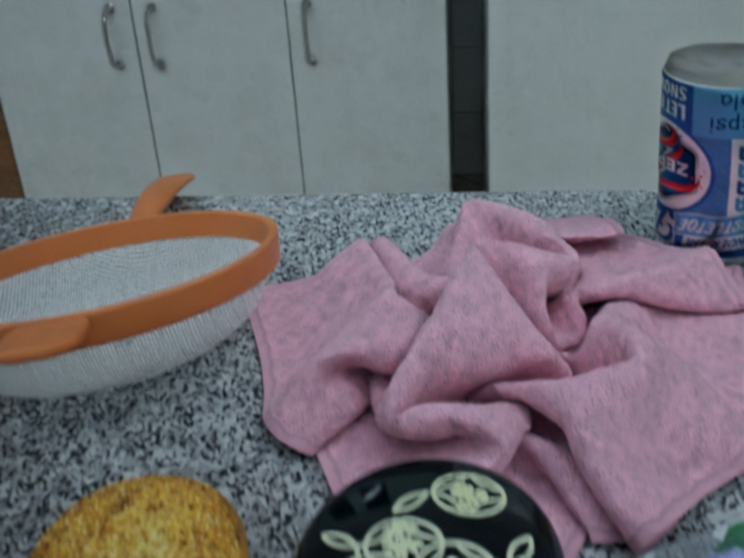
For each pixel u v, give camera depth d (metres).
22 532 0.294
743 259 0.448
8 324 0.295
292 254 0.477
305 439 0.321
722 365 0.368
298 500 0.305
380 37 1.742
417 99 1.795
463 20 2.283
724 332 0.392
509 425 0.299
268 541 0.288
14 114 1.826
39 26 1.746
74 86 1.798
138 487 0.268
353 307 0.405
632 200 0.533
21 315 0.406
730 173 0.426
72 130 1.839
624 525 0.275
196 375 0.375
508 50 1.593
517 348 0.330
